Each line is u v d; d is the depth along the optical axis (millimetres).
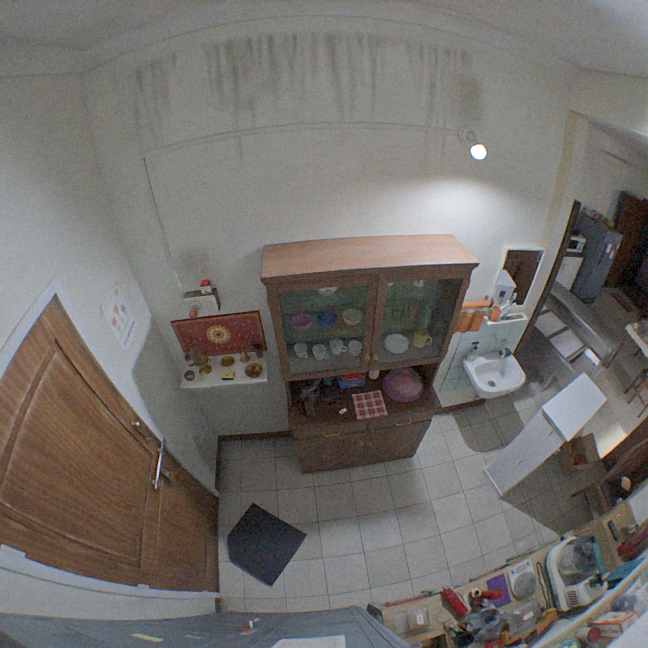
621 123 591
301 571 1692
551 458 2113
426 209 1303
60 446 685
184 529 1428
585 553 746
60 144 651
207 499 1911
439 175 1187
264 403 2180
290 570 1698
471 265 1197
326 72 856
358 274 1192
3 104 315
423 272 1225
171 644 403
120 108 795
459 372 2216
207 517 1820
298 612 1349
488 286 1664
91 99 717
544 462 2101
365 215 1303
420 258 1207
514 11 417
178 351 1732
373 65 841
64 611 354
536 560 972
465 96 921
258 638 615
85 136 791
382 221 1331
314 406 1794
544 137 1018
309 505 2091
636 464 1426
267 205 1221
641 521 863
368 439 1916
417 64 832
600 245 2983
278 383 2036
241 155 1055
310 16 675
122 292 1220
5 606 194
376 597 1509
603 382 2631
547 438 1438
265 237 1324
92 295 977
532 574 899
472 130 1013
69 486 668
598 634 270
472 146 1001
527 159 1114
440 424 2559
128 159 959
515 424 2454
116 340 1142
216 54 742
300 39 747
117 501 915
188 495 1626
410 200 1267
